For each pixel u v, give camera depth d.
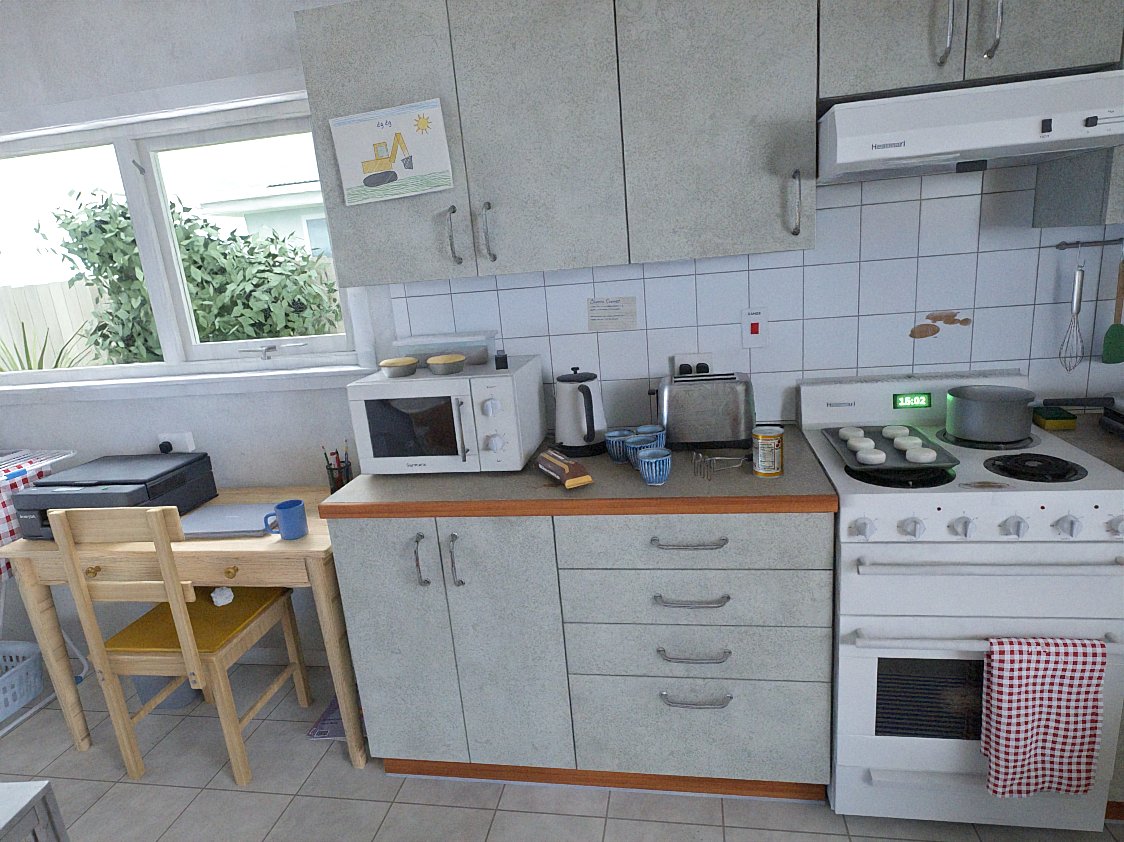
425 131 1.661
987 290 1.851
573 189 1.658
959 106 1.328
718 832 1.709
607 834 1.732
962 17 1.430
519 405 1.778
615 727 1.739
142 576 1.990
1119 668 1.447
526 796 1.876
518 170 1.669
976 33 1.433
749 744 1.684
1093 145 1.357
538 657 1.723
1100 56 1.406
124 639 2.002
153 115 2.150
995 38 1.397
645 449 1.644
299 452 2.369
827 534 1.507
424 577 1.719
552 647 1.708
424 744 1.862
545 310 2.078
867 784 1.633
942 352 1.913
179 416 2.415
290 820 1.865
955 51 1.448
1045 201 1.724
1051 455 1.575
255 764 2.092
